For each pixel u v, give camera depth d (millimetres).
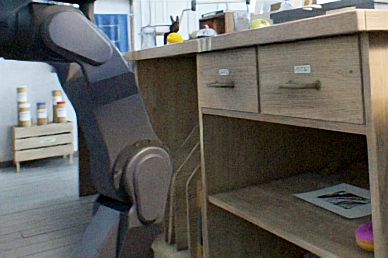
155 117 2030
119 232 993
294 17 1099
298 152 1654
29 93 4516
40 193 3289
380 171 839
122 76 1004
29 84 4522
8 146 4381
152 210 1002
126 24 5004
